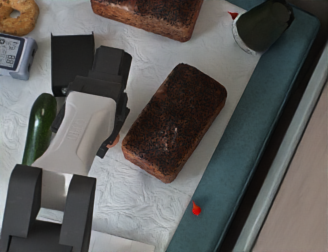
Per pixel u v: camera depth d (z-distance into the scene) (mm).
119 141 1180
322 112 835
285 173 941
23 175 697
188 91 1142
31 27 1212
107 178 1157
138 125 1120
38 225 721
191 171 1178
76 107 834
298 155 879
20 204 697
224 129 1209
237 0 1294
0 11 1205
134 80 1218
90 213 721
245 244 893
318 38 1496
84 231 703
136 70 1225
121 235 1130
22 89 1189
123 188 1155
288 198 759
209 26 1269
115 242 1116
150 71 1227
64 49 1176
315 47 1540
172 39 1252
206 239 1145
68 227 702
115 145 1177
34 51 1200
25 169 704
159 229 1141
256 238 897
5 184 1134
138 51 1237
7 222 699
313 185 610
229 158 1194
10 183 694
